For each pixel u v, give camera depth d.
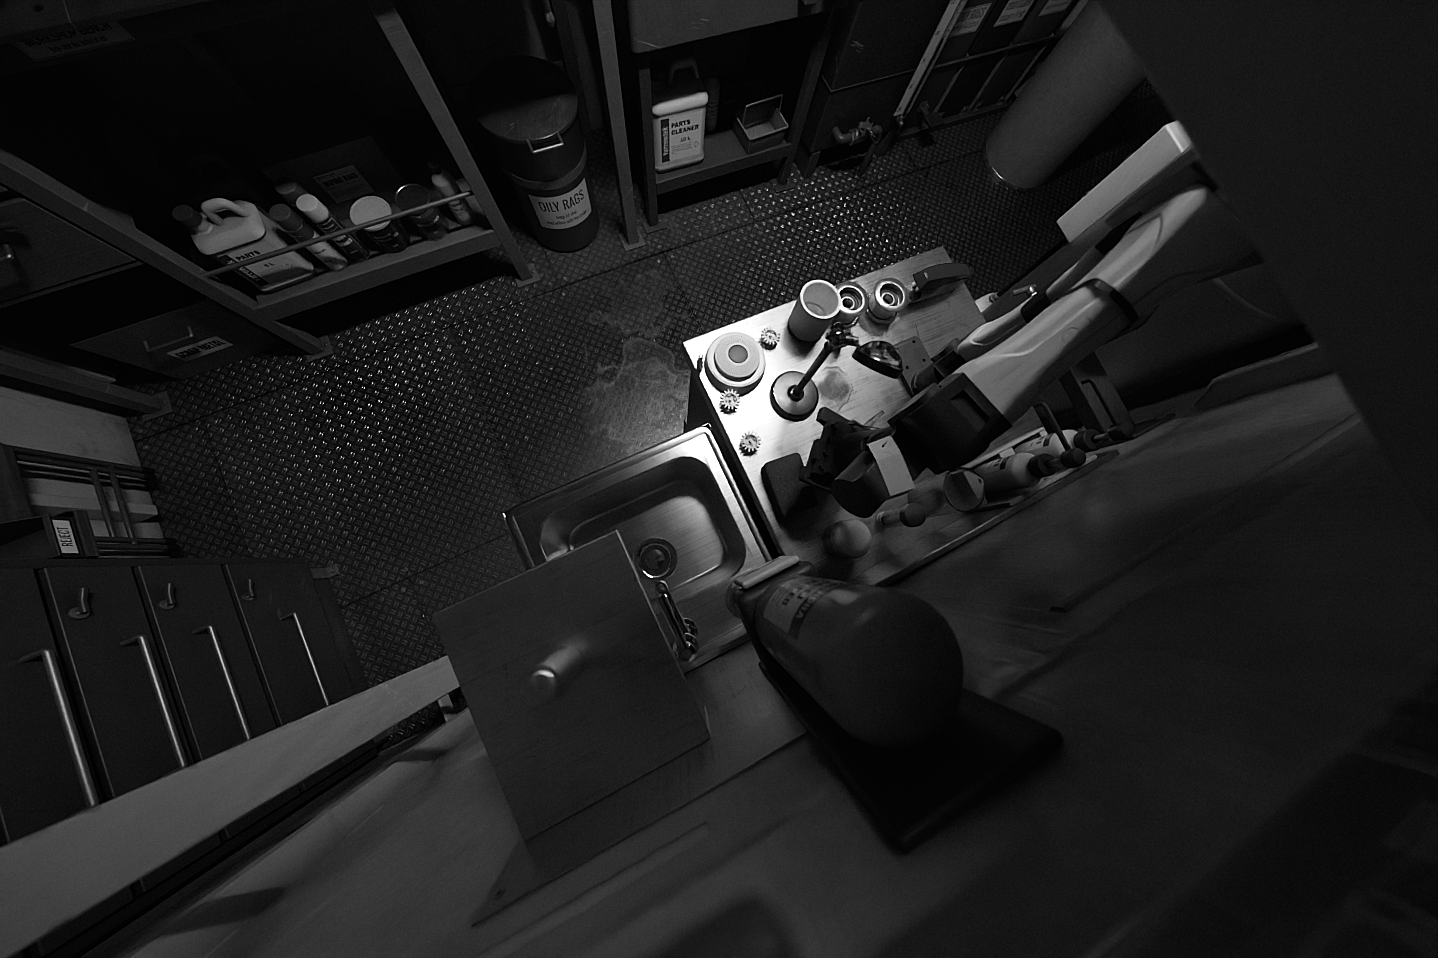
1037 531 0.469
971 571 0.448
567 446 1.493
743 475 0.638
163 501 1.307
